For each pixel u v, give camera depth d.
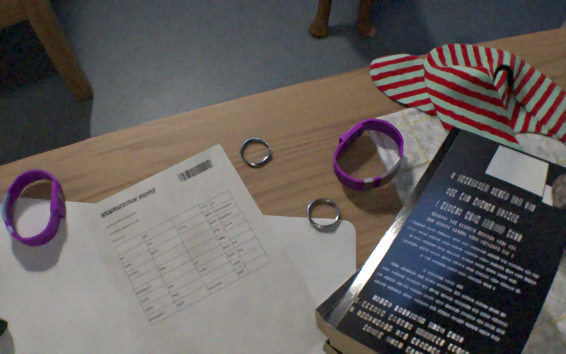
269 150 0.479
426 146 0.483
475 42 1.234
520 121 0.497
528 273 0.270
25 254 0.429
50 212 0.448
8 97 1.136
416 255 0.293
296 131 0.493
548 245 0.277
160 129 0.492
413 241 0.299
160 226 0.444
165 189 0.462
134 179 0.467
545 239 0.280
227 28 1.233
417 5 1.287
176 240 0.438
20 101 1.130
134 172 0.470
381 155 0.478
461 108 0.495
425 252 0.292
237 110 0.503
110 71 1.170
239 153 0.481
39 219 0.444
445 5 1.292
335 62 1.189
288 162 0.477
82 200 0.456
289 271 0.428
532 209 0.293
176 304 0.413
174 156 0.478
